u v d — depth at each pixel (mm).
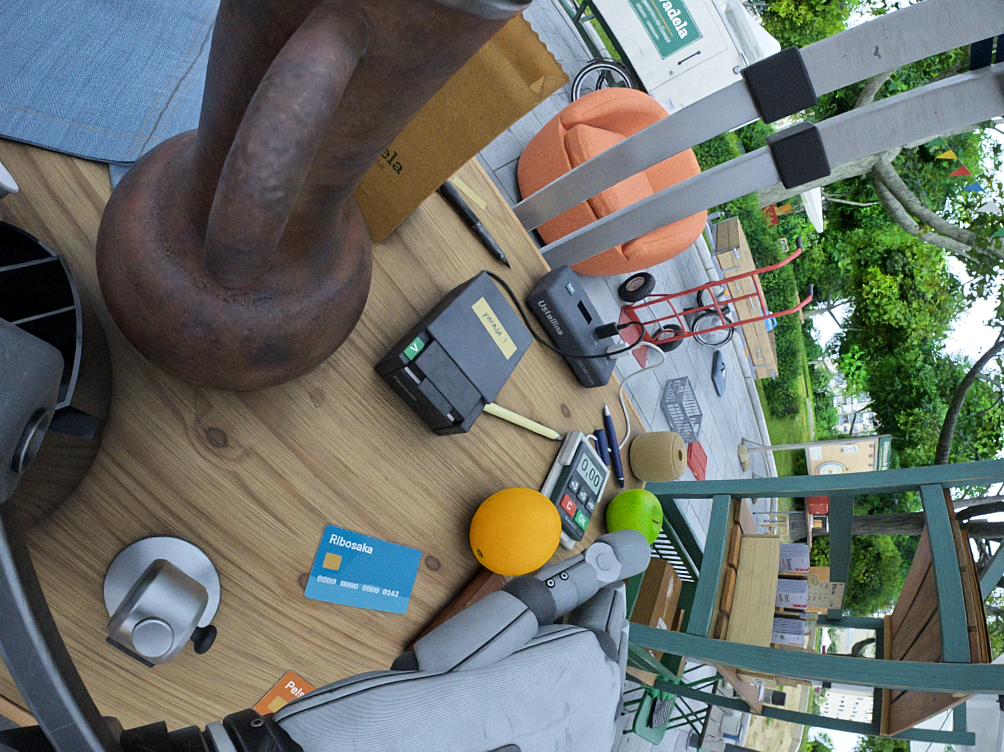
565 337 436
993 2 96
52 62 109
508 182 1653
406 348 256
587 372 461
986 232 2720
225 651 173
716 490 654
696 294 3812
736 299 1936
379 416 281
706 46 1669
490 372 305
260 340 148
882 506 6357
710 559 566
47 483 94
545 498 315
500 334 319
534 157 1526
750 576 545
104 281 113
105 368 139
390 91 70
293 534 220
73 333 120
